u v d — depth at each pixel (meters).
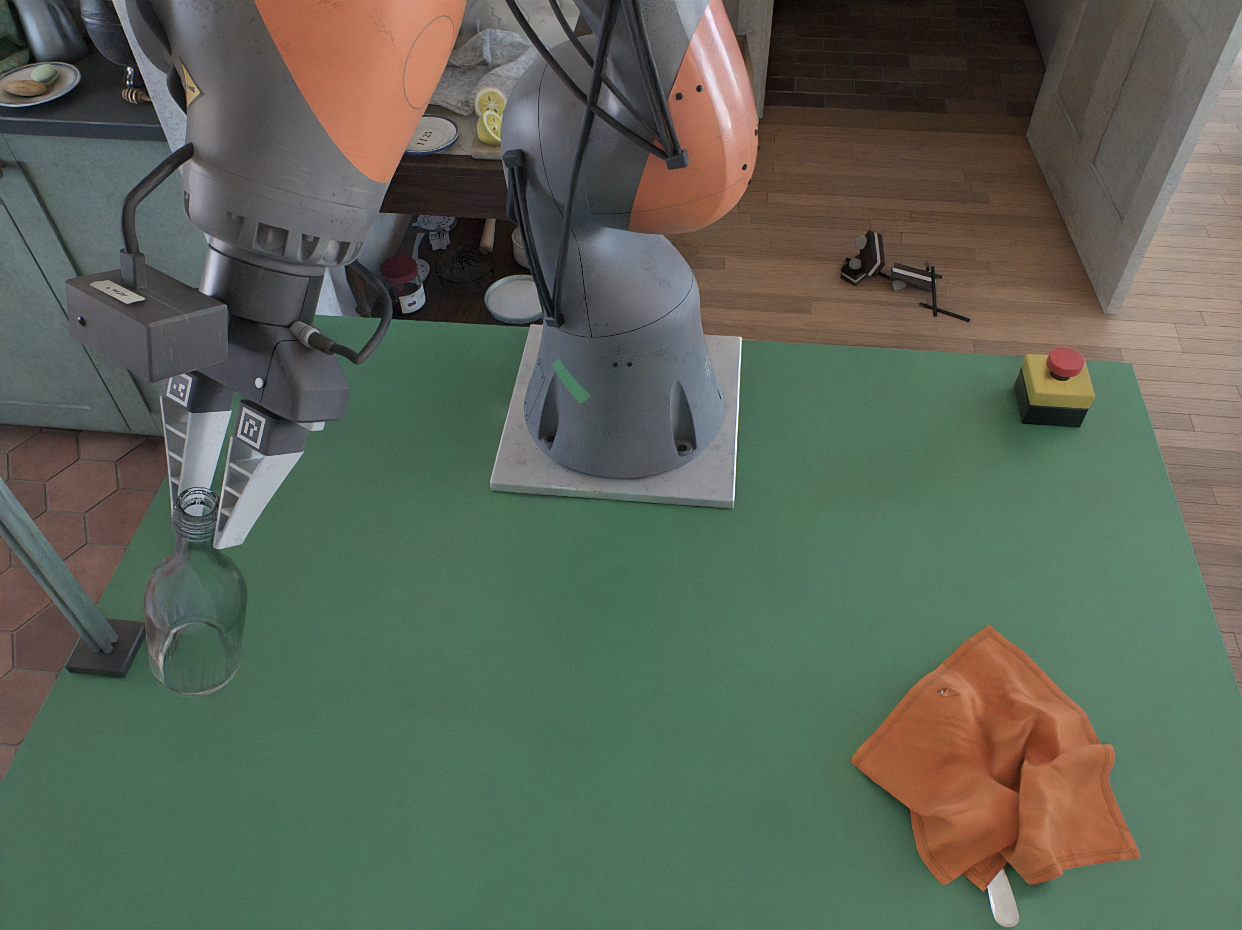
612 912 0.839
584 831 0.885
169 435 0.597
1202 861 0.856
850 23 3.798
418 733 0.950
